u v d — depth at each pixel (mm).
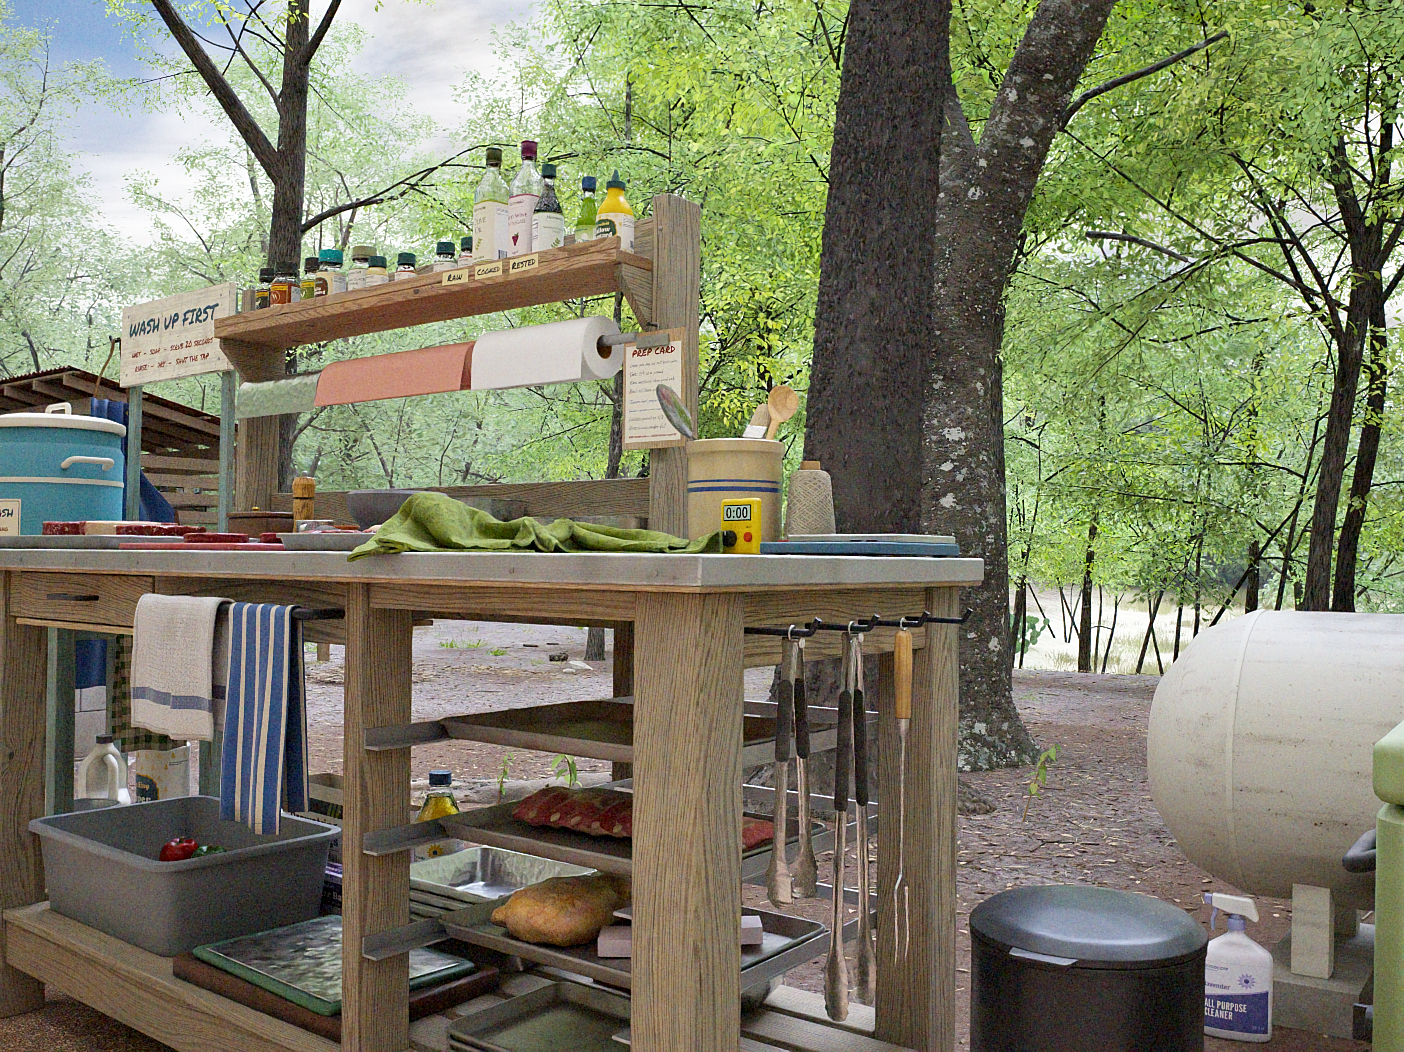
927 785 1724
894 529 4466
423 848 2287
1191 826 2452
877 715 1862
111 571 1973
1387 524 8944
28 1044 2154
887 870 1757
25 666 2324
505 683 8700
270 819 1633
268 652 1652
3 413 10929
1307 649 2376
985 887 3347
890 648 1650
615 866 1505
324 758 5360
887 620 1557
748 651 1379
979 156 5468
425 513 1653
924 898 1720
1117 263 6973
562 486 2289
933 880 1722
